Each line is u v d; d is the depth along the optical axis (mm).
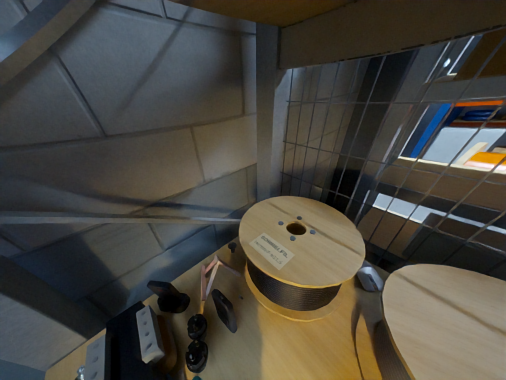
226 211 737
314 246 415
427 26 290
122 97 375
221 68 485
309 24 393
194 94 464
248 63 533
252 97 591
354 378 363
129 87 376
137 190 466
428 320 295
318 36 388
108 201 434
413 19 297
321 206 543
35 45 252
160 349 307
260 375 366
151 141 440
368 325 419
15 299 321
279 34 442
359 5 331
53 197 372
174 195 543
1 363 452
